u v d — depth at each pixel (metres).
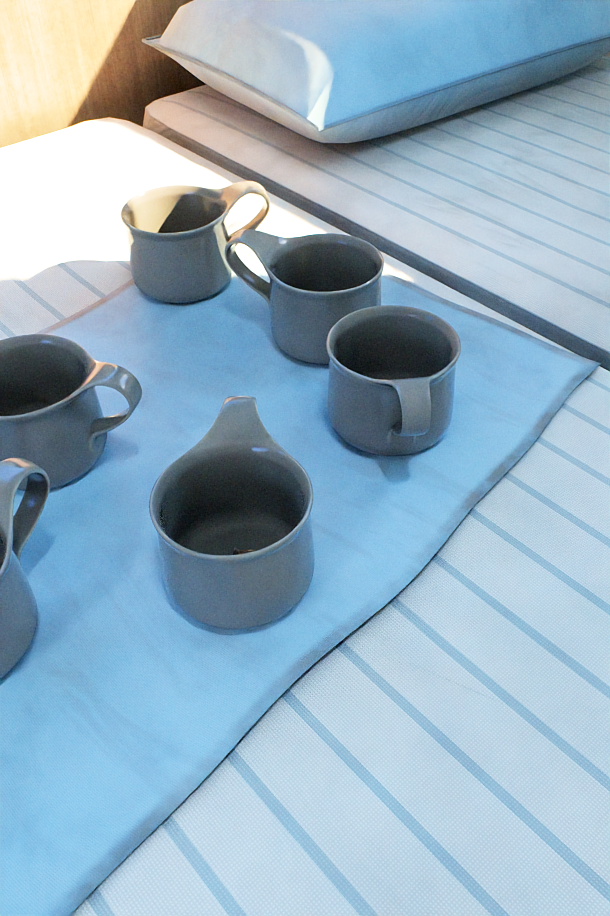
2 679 0.471
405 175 0.942
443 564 0.536
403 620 0.504
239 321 0.727
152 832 0.410
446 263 0.820
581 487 0.577
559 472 0.588
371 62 0.909
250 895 0.389
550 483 0.581
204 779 0.432
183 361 0.686
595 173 0.937
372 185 0.926
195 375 0.672
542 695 0.466
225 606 0.468
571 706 0.461
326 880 0.394
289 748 0.444
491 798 0.424
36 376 0.611
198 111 1.094
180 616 0.501
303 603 0.506
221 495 0.530
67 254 0.822
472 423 0.624
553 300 0.758
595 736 0.448
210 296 0.757
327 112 0.887
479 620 0.503
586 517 0.558
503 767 0.436
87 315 0.737
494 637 0.494
